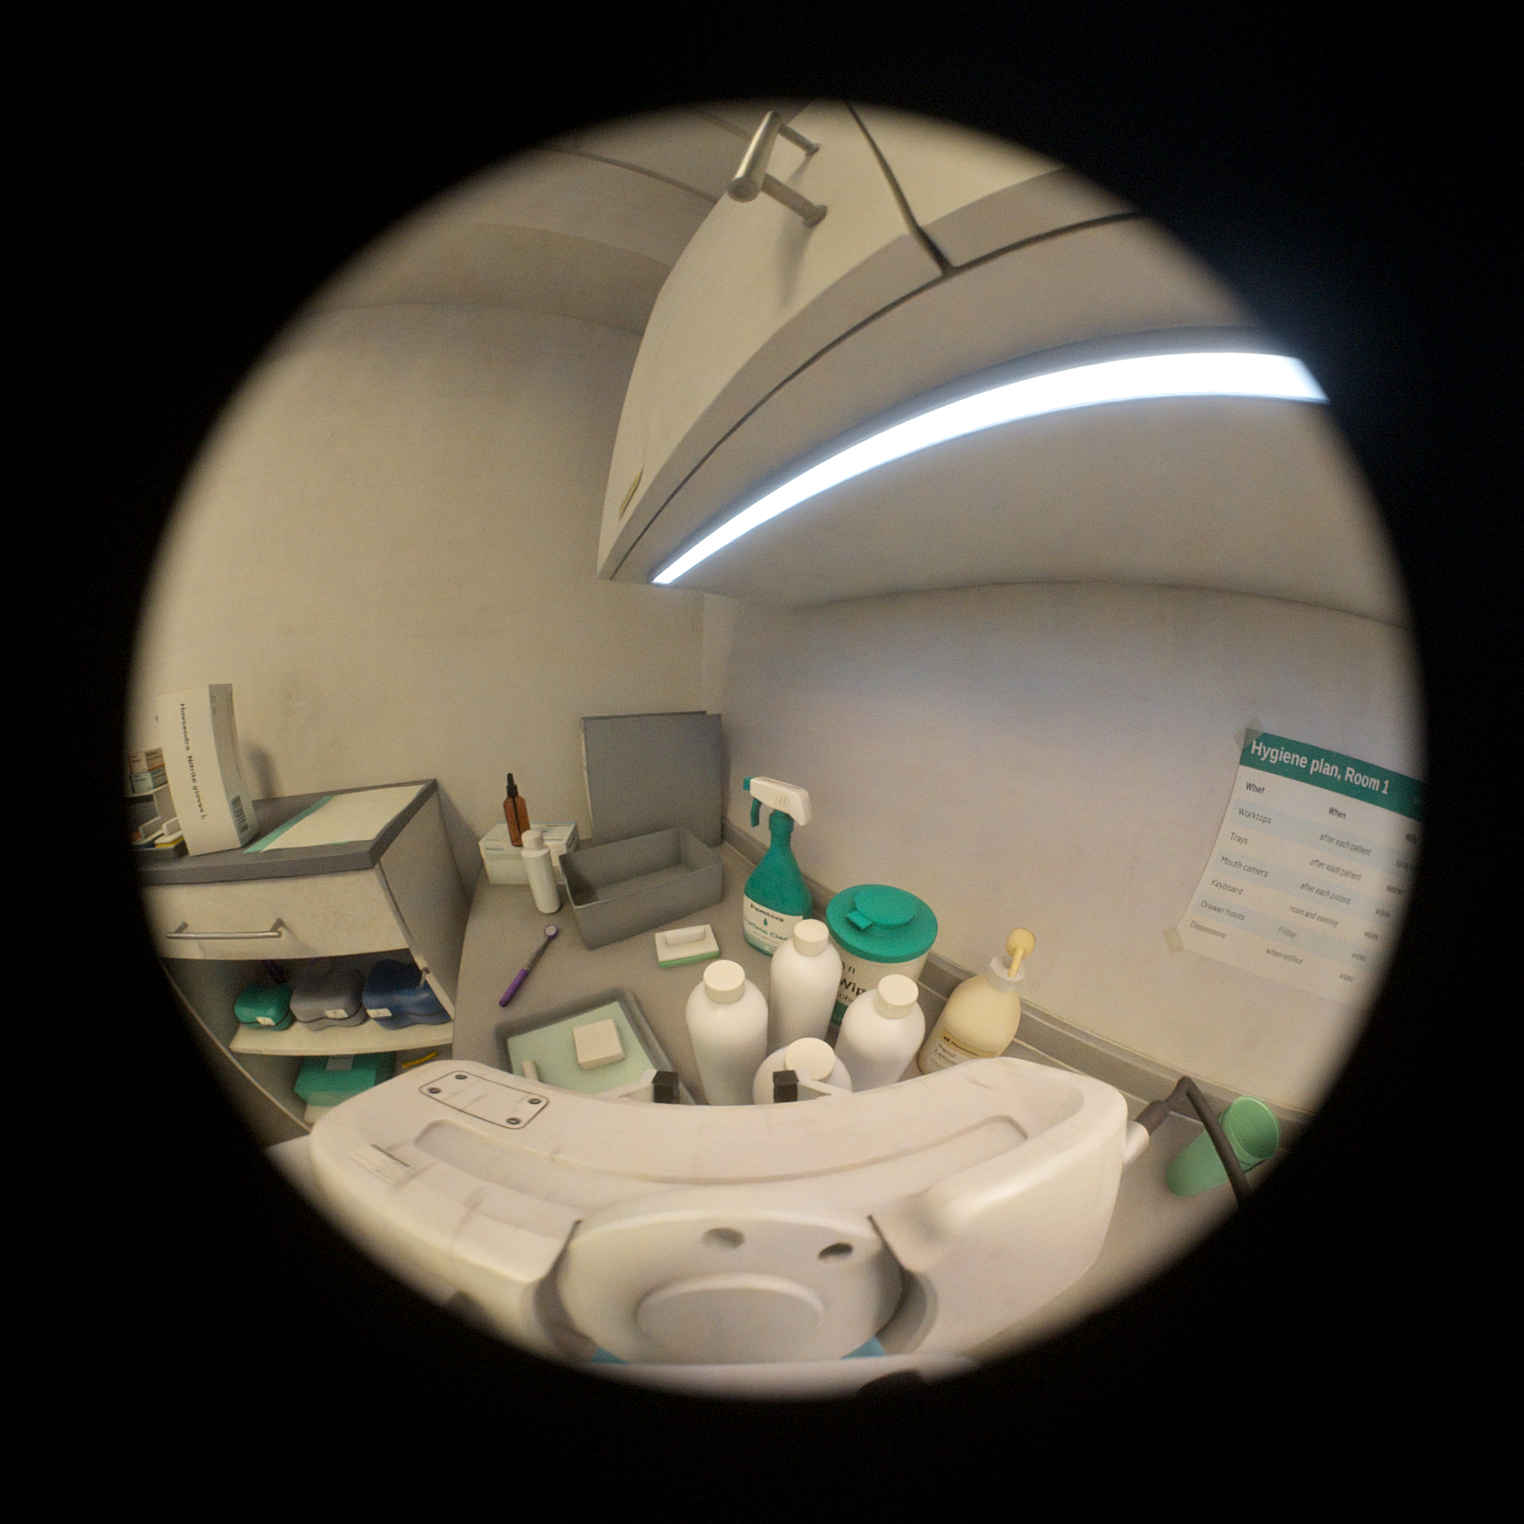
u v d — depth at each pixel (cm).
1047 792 27.0
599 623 66.9
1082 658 23.0
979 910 33.2
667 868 65.3
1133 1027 16.2
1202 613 13.0
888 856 44.0
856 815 48.3
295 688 24.6
